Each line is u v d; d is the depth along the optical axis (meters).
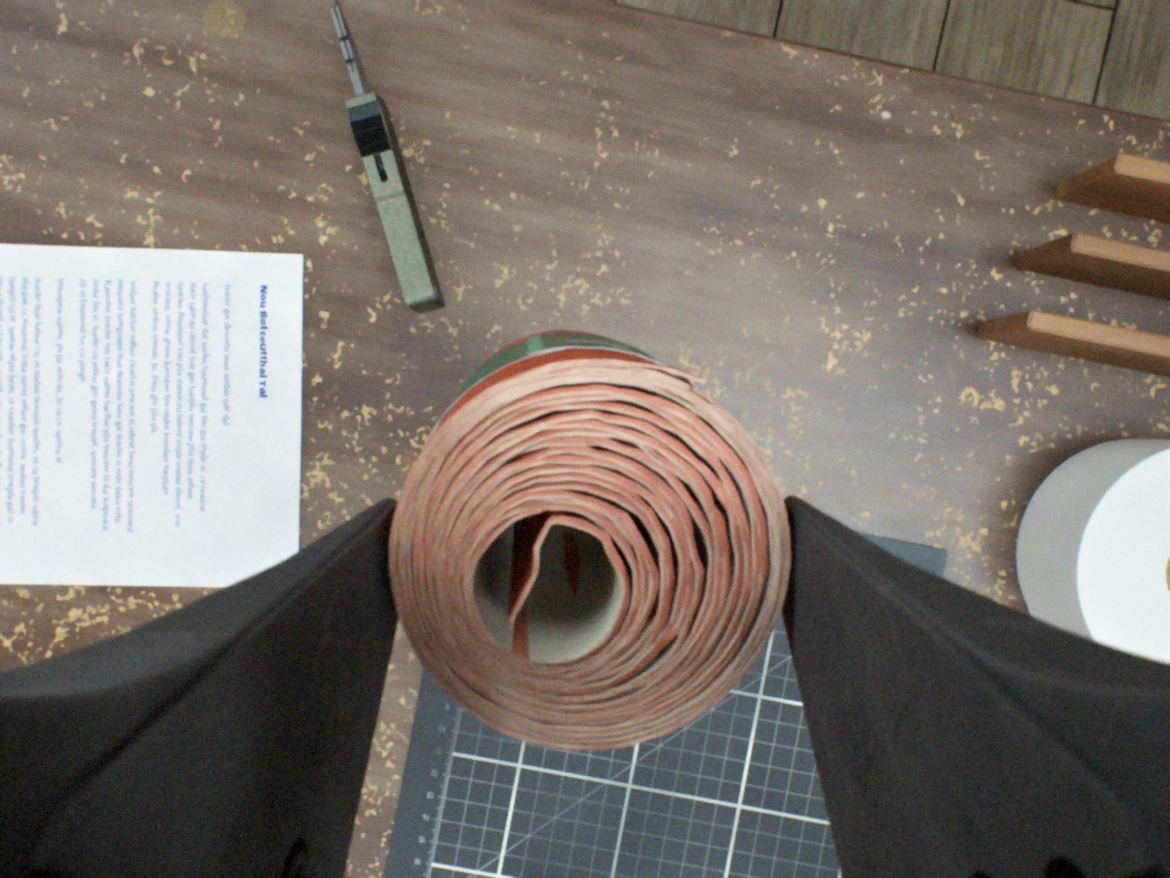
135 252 0.396
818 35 1.217
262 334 0.398
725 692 0.137
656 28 0.399
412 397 0.401
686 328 0.402
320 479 0.401
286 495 0.400
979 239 0.404
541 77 0.399
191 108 0.396
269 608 0.094
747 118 0.401
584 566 0.171
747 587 0.135
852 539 0.118
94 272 0.396
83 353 0.397
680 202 0.401
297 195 0.398
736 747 0.404
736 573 0.135
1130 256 0.360
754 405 0.404
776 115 0.401
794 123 0.401
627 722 0.137
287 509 0.400
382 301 0.400
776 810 0.405
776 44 0.400
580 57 0.399
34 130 0.396
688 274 0.402
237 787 0.085
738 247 0.402
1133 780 0.059
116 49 0.395
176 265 0.397
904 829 0.096
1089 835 0.062
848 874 0.117
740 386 0.403
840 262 0.403
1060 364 0.405
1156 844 0.057
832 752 0.121
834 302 0.403
